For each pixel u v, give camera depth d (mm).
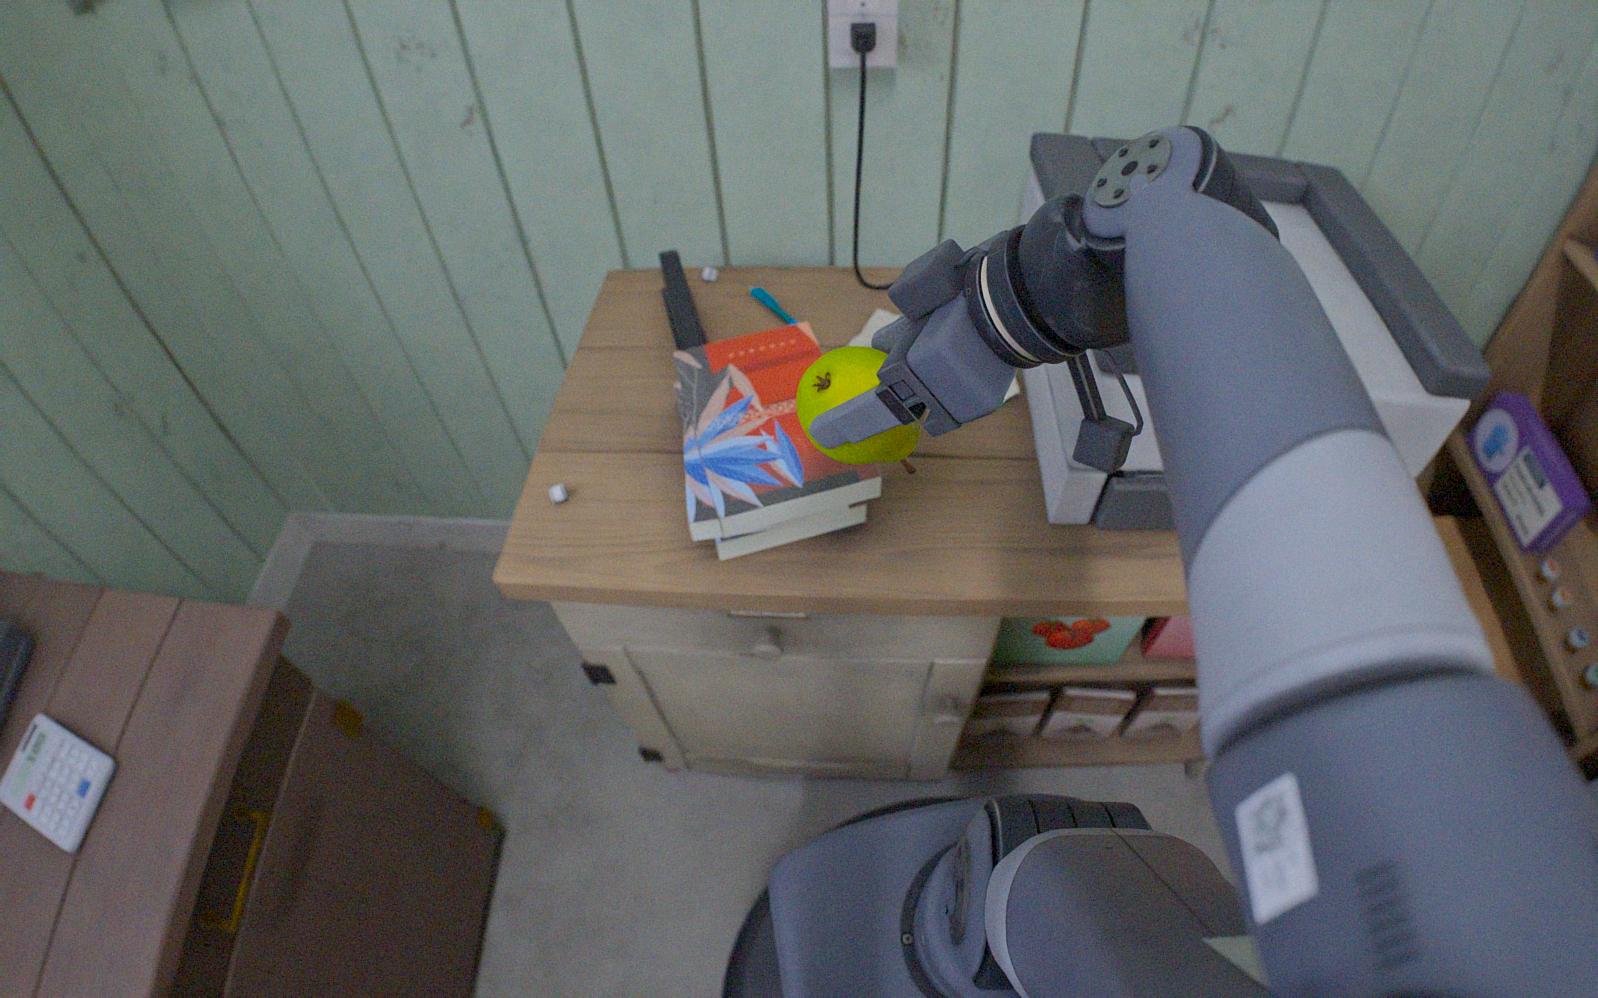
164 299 1043
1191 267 229
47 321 859
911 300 383
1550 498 834
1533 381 960
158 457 1135
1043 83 768
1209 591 176
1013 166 855
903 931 540
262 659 604
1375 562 142
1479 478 985
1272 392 183
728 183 899
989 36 732
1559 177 719
